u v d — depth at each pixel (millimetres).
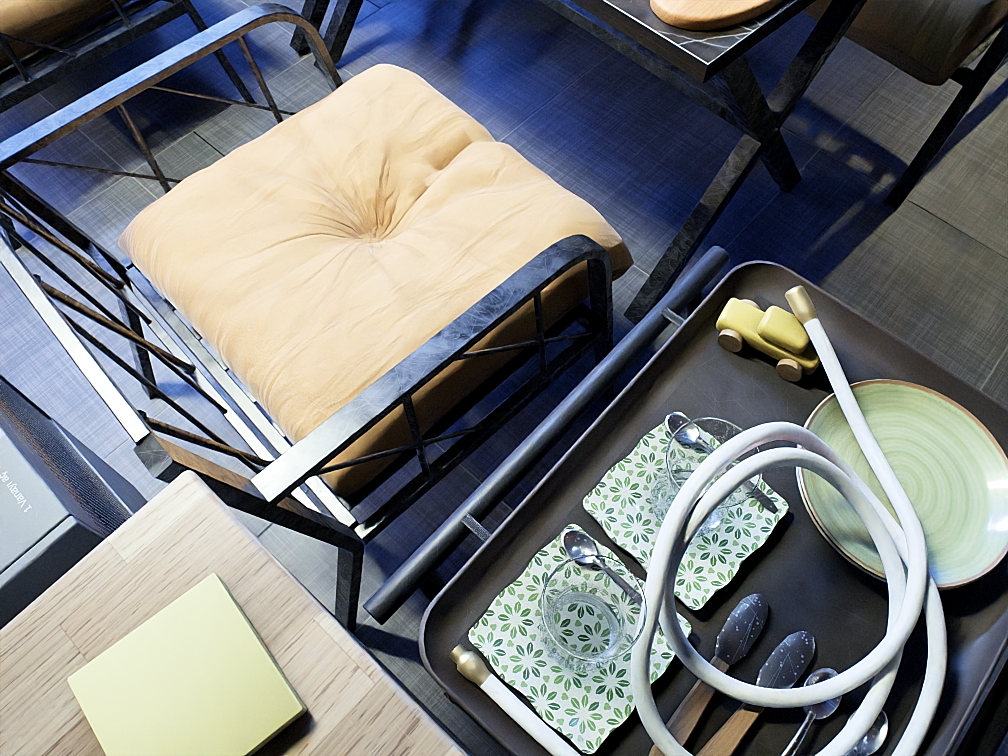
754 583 554
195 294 1059
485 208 1112
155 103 1928
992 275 1665
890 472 556
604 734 494
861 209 1756
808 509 558
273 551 1365
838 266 1675
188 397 1516
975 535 553
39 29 1483
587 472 596
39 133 1004
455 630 537
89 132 1879
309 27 1197
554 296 1093
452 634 535
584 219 1109
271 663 322
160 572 351
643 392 625
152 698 315
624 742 502
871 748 494
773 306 622
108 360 1558
